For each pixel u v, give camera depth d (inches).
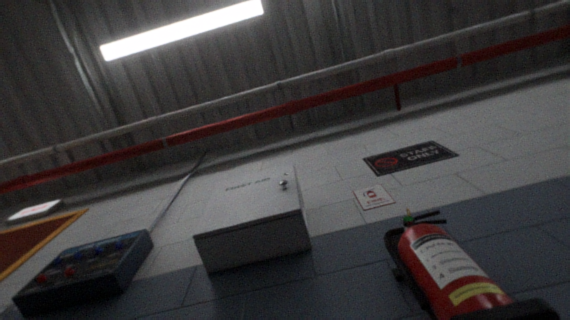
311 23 95.87
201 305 36.74
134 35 97.68
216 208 46.36
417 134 69.96
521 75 92.05
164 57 100.08
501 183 43.31
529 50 100.13
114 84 102.29
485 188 43.23
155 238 56.84
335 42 89.14
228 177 77.87
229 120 89.89
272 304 33.81
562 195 37.51
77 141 91.95
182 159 110.11
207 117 106.18
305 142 88.17
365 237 40.31
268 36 97.60
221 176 80.14
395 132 75.27
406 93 102.64
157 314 37.37
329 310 30.97
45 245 68.33
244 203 45.30
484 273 23.34
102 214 77.69
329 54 100.12
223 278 40.40
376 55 85.17
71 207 91.31
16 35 97.77
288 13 94.95
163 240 55.21
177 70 101.25
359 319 29.06
